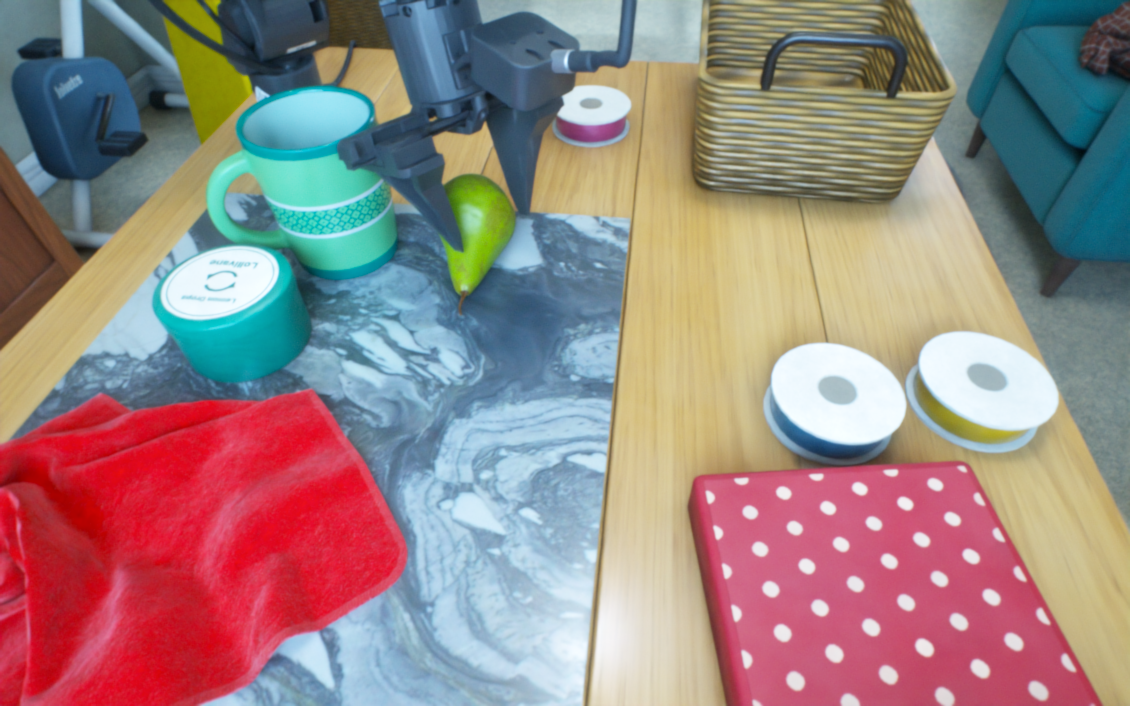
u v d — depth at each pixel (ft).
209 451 1.227
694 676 0.984
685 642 1.018
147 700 0.899
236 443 1.228
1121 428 4.321
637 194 1.856
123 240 1.720
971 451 1.258
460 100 1.279
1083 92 4.631
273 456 1.217
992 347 1.336
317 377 1.382
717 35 2.262
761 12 2.196
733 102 1.634
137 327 1.486
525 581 1.077
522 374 1.385
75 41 5.326
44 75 5.005
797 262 1.647
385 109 2.205
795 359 1.316
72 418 1.269
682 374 1.395
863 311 1.525
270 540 1.106
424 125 1.311
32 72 5.014
